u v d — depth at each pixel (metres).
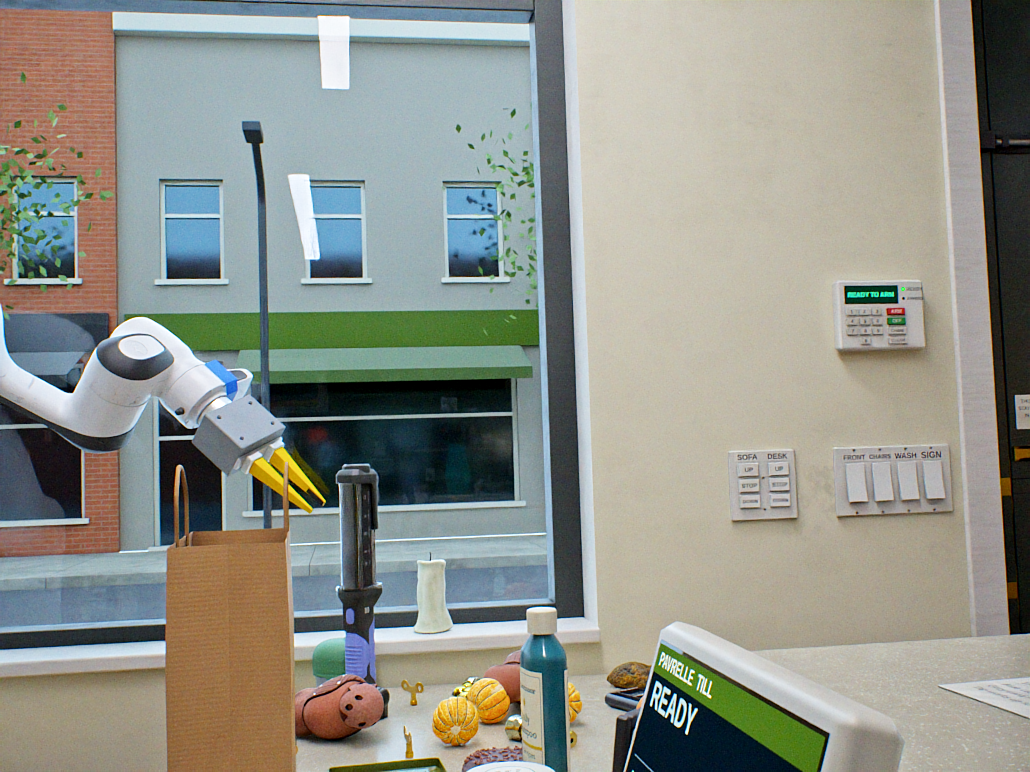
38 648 1.651
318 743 1.325
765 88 1.804
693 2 1.795
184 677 0.973
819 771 0.429
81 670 1.559
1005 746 0.542
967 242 1.825
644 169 1.762
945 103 1.837
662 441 1.735
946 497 1.795
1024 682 0.675
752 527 1.748
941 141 1.846
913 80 1.846
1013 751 0.533
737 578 1.739
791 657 0.783
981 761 0.518
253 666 0.986
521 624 1.734
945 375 1.818
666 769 0.582
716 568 1.735
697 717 0.562
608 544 1.711
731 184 1.783
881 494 1.770
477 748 1.280
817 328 1.789
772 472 1.747
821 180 1.808
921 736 0.565
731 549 1.741
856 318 1.769
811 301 1.790
